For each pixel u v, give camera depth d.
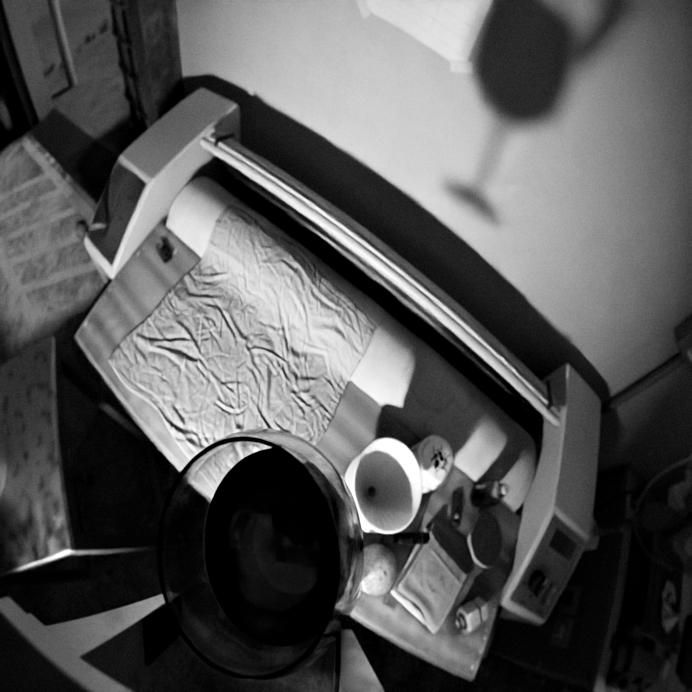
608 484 0.821
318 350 0.616
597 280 0.547
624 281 0.497
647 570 0.621
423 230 0.778
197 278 0.625
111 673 0.067
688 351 0.406
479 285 0.778
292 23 0.579
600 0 0.248
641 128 0.317
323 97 0.679
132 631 0.084
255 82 0.739
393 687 1.126
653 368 0.538
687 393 0.481
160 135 0.632
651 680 0.407
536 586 0.477
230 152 0.663
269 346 0.606
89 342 0.526
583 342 0.661
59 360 0.540
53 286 1.438
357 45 0.553
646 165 0.343
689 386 0.468
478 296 0.802
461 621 0.457
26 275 1.408
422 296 0.583
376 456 0.485
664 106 0.262
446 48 0.466
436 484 0.511
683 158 0.276
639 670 0.416
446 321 0.580
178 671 0.981
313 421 0.572
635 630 0.538
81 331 0.528
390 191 0.760
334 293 0.629
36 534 0.381
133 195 0.579
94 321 0.543
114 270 0.582
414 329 0.762
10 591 0.817
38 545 0.376
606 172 0.411
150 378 0.534
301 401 0.581
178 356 0.561
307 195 0.644
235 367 0.578
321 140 0.768
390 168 0.716
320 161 0.816
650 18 0.201
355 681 0.083
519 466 0.579
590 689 0.480
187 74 0.822
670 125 0.269
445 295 0.647
